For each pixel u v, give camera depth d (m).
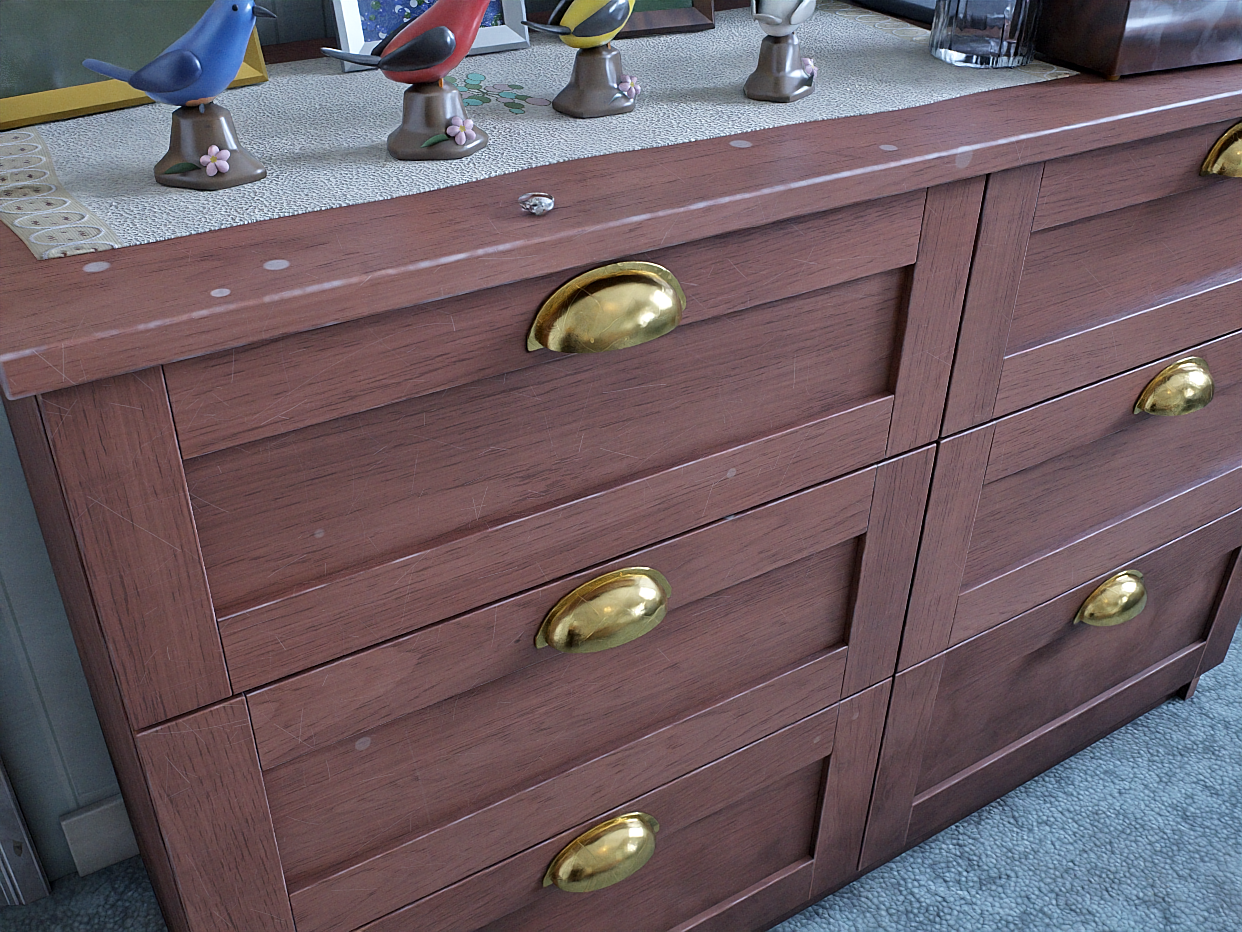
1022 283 0.875
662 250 0.670
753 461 0.796
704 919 1.052
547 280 0.637
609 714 0.854
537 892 0.897
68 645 1.108
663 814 0.937
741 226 0.676
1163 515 1.160
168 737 0.645
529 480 0.708
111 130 0.744
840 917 1.209
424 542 0.687
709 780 0.949
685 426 0.757
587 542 0.748
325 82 0.841
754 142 0.744
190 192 0.652
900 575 0.957
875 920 1.206
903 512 0.917
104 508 0.562
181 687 0.634
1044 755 1.277
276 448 0.606
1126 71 0.882
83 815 1.195
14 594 1.055
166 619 0.609
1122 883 1.247
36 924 1.183
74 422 0.535
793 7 0.786
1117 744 1.416
